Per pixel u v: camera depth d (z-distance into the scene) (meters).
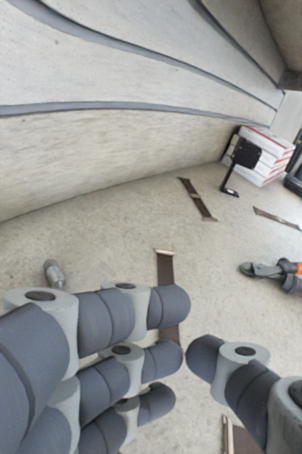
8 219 0.239
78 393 0.058
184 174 0.466
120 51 0.203
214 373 0.093
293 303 0.269
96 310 0.068
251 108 0.549
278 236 0.392
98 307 0.069
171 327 0.202
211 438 0.132
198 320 0.217
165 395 0.103
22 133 0.190
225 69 0.354
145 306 0.089
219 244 0.320
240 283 0.272
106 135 0.279
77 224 0.270
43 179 0.248
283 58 0.478
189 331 0.205
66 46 0.163
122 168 0.345
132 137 0.316
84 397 0.061
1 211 0.224
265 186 0.579
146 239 0.285
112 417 0.079
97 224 0.281
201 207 0.381
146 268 0.250
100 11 0.164
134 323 0.082
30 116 0.185
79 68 0.186
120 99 0.254
